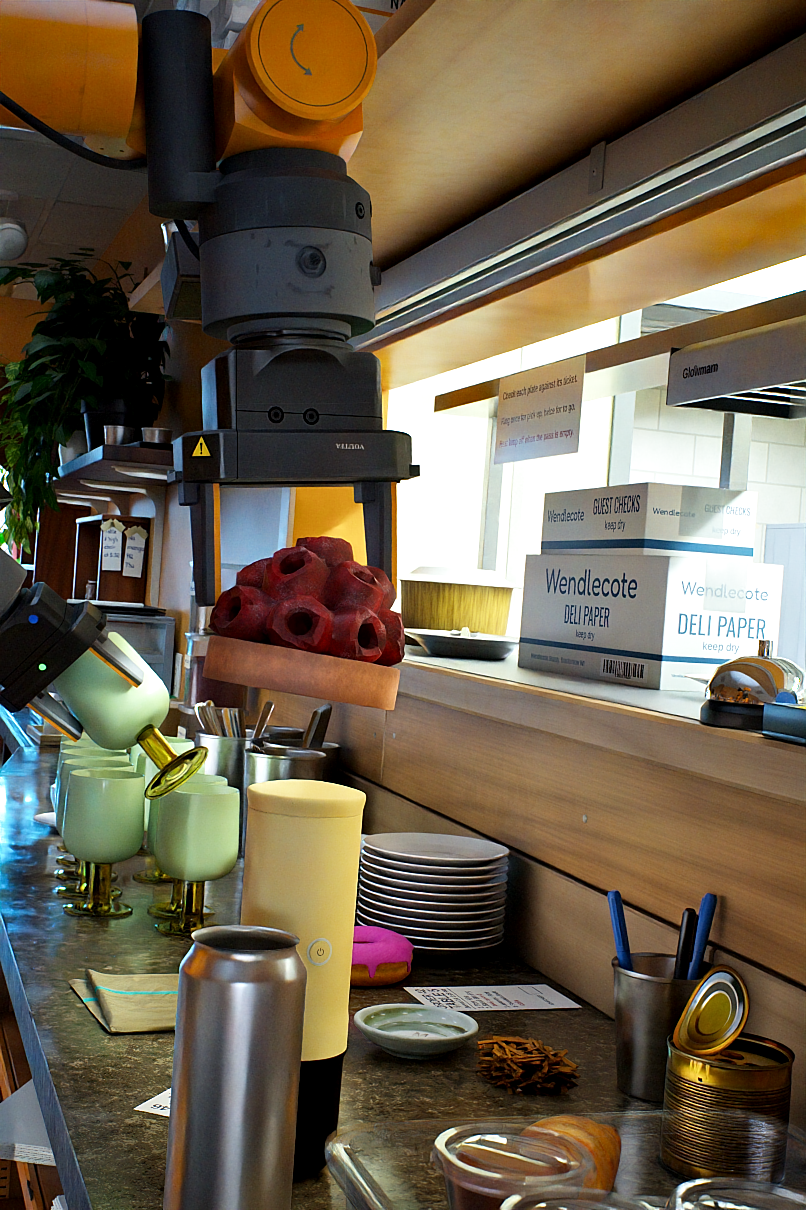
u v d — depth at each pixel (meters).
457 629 2.204
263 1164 0.788
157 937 1.519
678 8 1.060
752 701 1.083
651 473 7.499
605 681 1.602
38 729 3.241
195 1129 0.786
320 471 0.773
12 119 0.747
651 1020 1.116
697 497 1.546
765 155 1.169
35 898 1.656
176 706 2.868
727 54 1.141
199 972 0.789
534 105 1.290
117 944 1.479
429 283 1.787
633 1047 1.126
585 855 1.411
